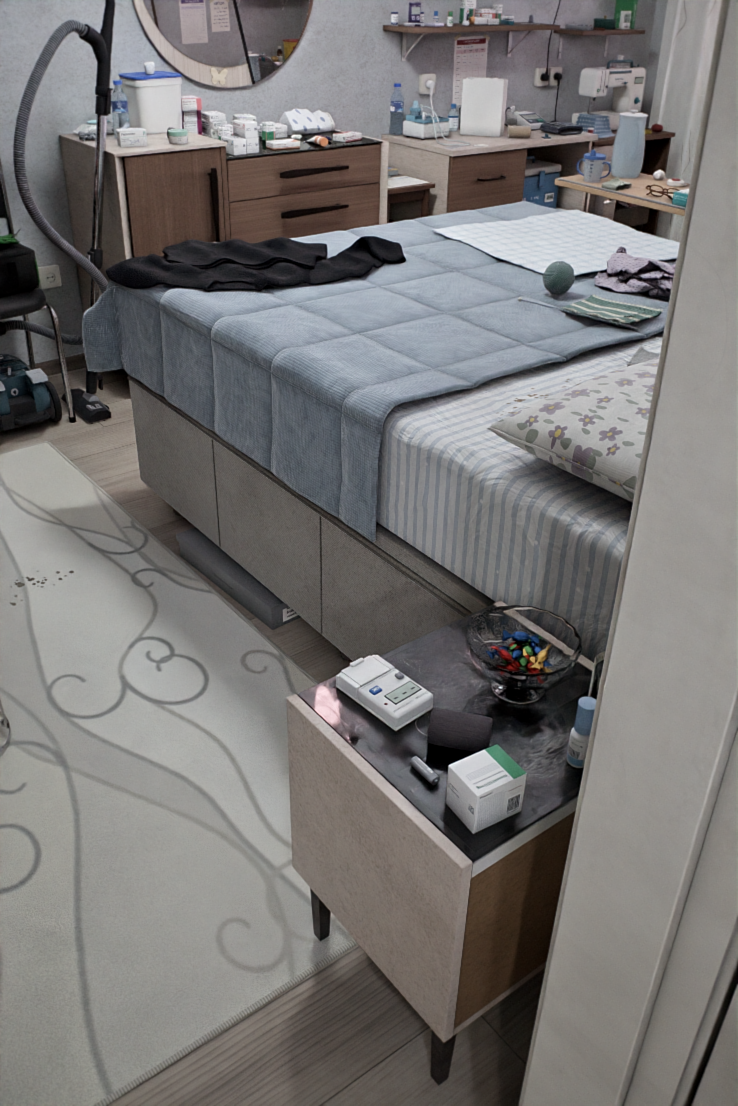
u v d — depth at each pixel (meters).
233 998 1.617
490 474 1.672
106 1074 1.500
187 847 1.891
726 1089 0.815
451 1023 1.363
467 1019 1.392
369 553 2.031
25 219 3.642
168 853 1.878
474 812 1.209
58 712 2.219
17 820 1.940
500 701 1.447
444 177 4.179
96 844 1.893
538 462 1.695
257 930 1.733
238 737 2.161
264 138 3.843
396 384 1.947
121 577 2.699
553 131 4.496
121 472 3.244
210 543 2.726
